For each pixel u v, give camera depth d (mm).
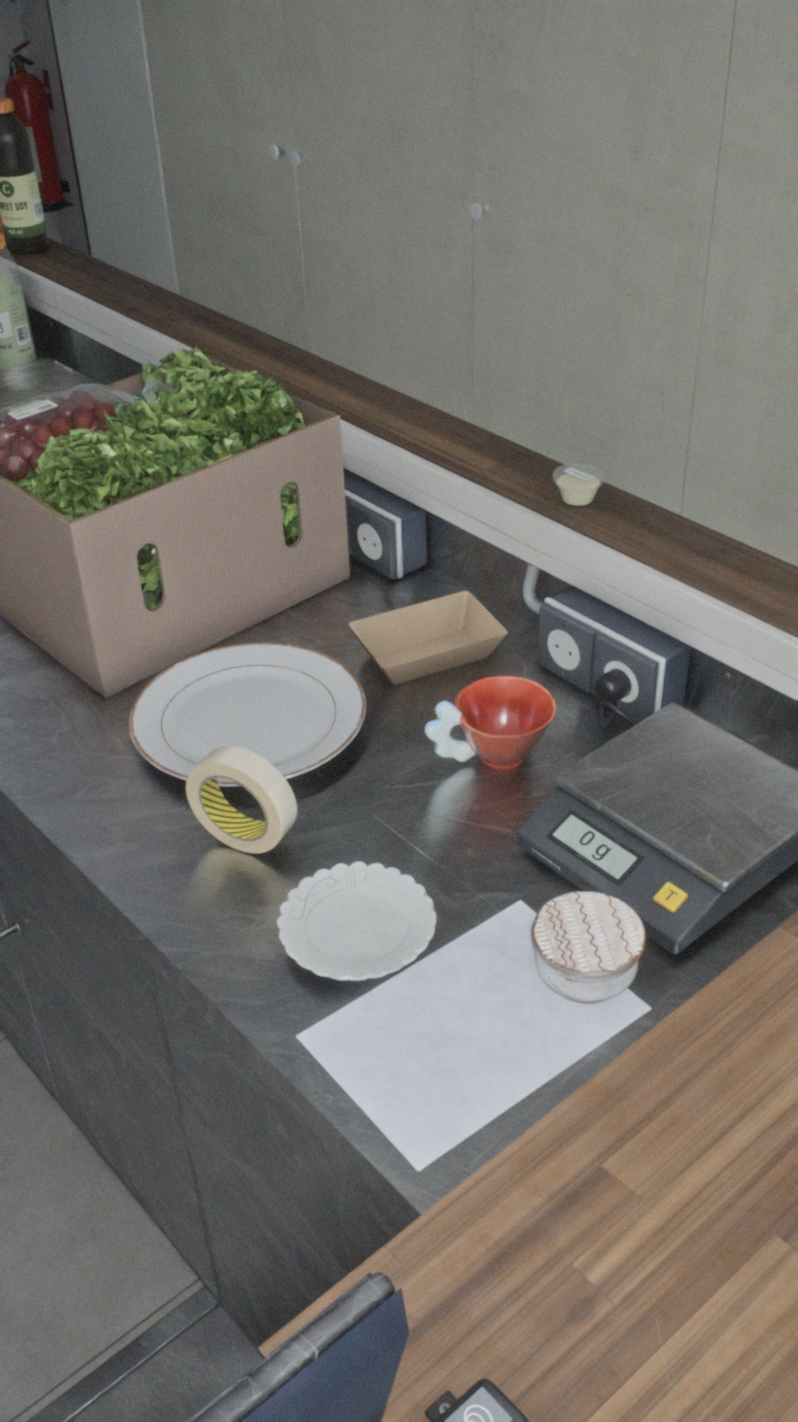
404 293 3060
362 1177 1094
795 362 2331
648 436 2668
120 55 3544
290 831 1386
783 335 2327
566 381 2779
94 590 1506
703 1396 861
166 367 1767
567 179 2552
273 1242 1456
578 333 2697
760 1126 1022
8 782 1467
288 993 1211
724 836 1263
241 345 2038
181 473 1586
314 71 2979
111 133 3742
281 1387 442
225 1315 810
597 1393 865
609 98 2399
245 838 1350
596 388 2722
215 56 3231
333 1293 927
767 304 2325
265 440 1638
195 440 1603
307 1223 1333
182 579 1587
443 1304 917
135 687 1603
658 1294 917
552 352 2775
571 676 1563
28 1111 2202
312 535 1703
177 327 2109
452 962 1233
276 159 3169
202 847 1371
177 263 3761
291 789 1440
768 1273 927
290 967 1236
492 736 1391
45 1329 1902
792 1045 1082
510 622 1687
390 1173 1058
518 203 2674
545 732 1504
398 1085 1125
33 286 2344
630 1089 1054
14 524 1566
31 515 1515
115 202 3883
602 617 1525
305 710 1542
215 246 3577
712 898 1223
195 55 3291
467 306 2916
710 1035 1093
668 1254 941
